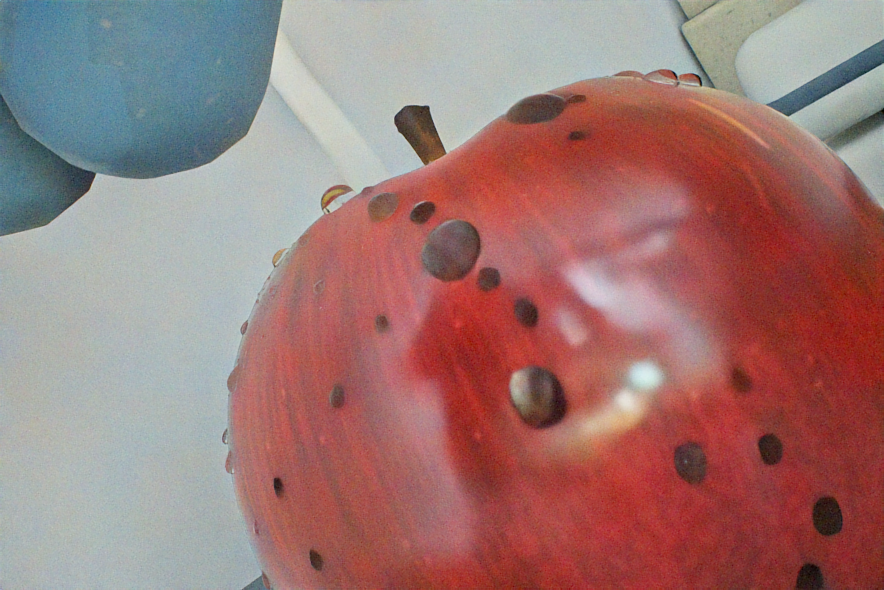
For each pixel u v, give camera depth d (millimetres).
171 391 303
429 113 152
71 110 65
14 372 276
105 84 64
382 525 114
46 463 273
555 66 477
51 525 268
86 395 286
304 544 122
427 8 436
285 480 122
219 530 296
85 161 69
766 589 111
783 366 110
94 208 309
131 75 64
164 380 303
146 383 299
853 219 120
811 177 120
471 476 109
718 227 112
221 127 69
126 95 65
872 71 291
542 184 116
